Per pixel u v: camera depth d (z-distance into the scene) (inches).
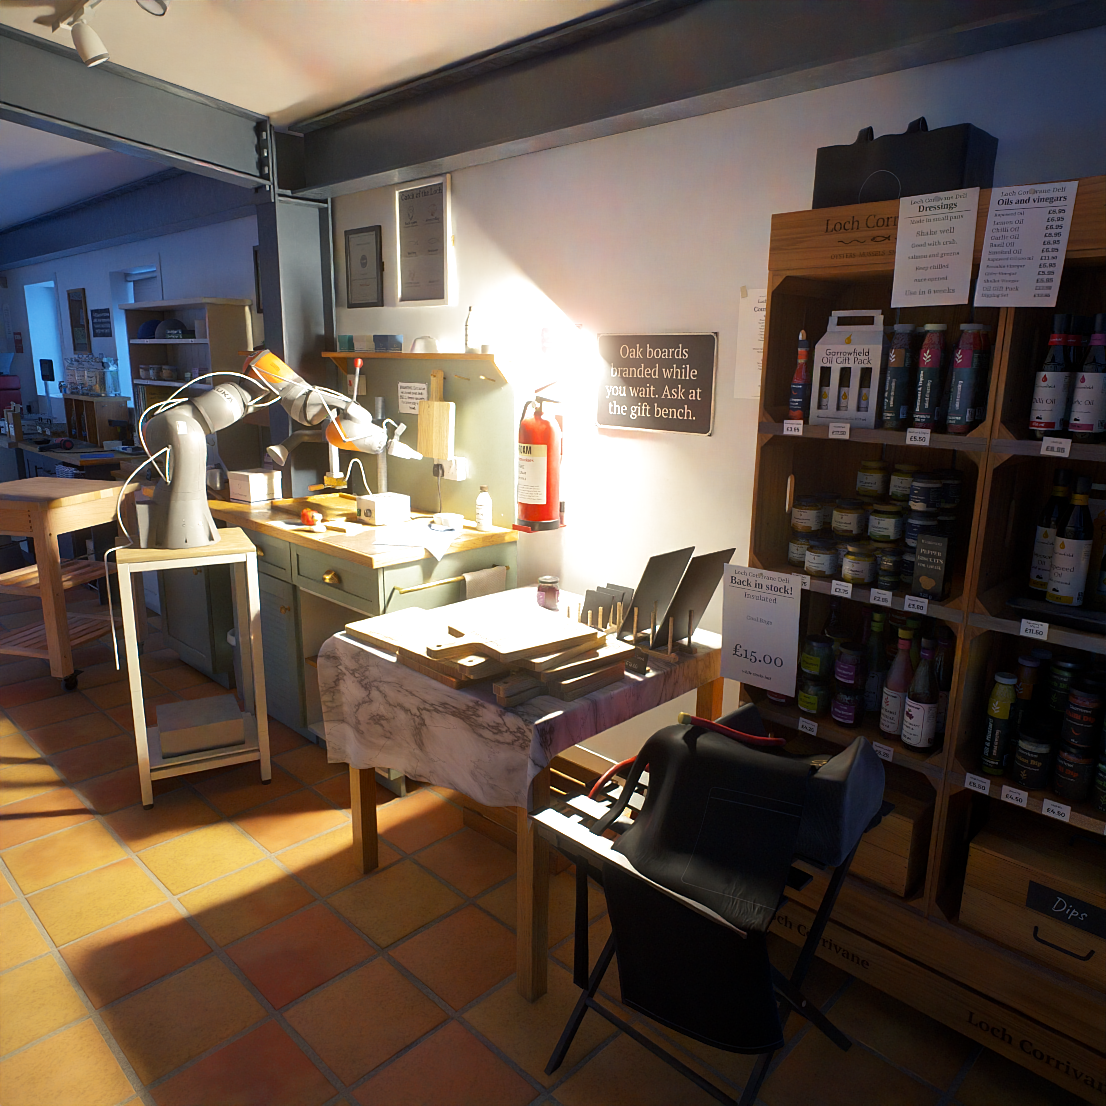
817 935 67.54
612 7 88.97
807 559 77.08
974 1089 71.45
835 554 76.06
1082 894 64.70
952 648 80.48
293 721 131.09
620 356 105.08
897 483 77.16
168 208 176.66
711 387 96.46
